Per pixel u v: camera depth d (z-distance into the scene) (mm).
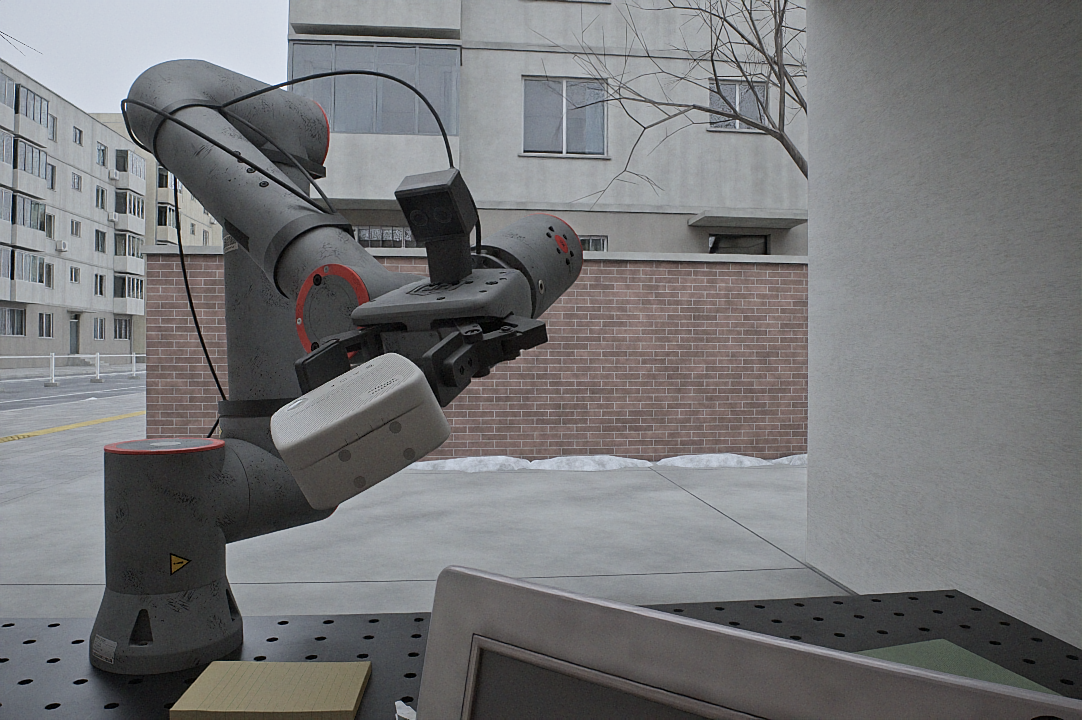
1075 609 2004
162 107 716
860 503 3172
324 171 925
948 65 2571
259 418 832
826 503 3476
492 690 211
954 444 2551
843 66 3312
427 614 873
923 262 2734
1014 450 2259
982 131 2402
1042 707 137
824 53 3490
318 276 589
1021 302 2233
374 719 618
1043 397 2142
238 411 832
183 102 716
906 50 2824
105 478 725
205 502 741
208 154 678
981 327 2416
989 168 2371
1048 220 2121
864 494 3141
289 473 838
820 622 844
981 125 2406
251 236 641
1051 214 2109
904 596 931
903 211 2861
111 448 725
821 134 3531
